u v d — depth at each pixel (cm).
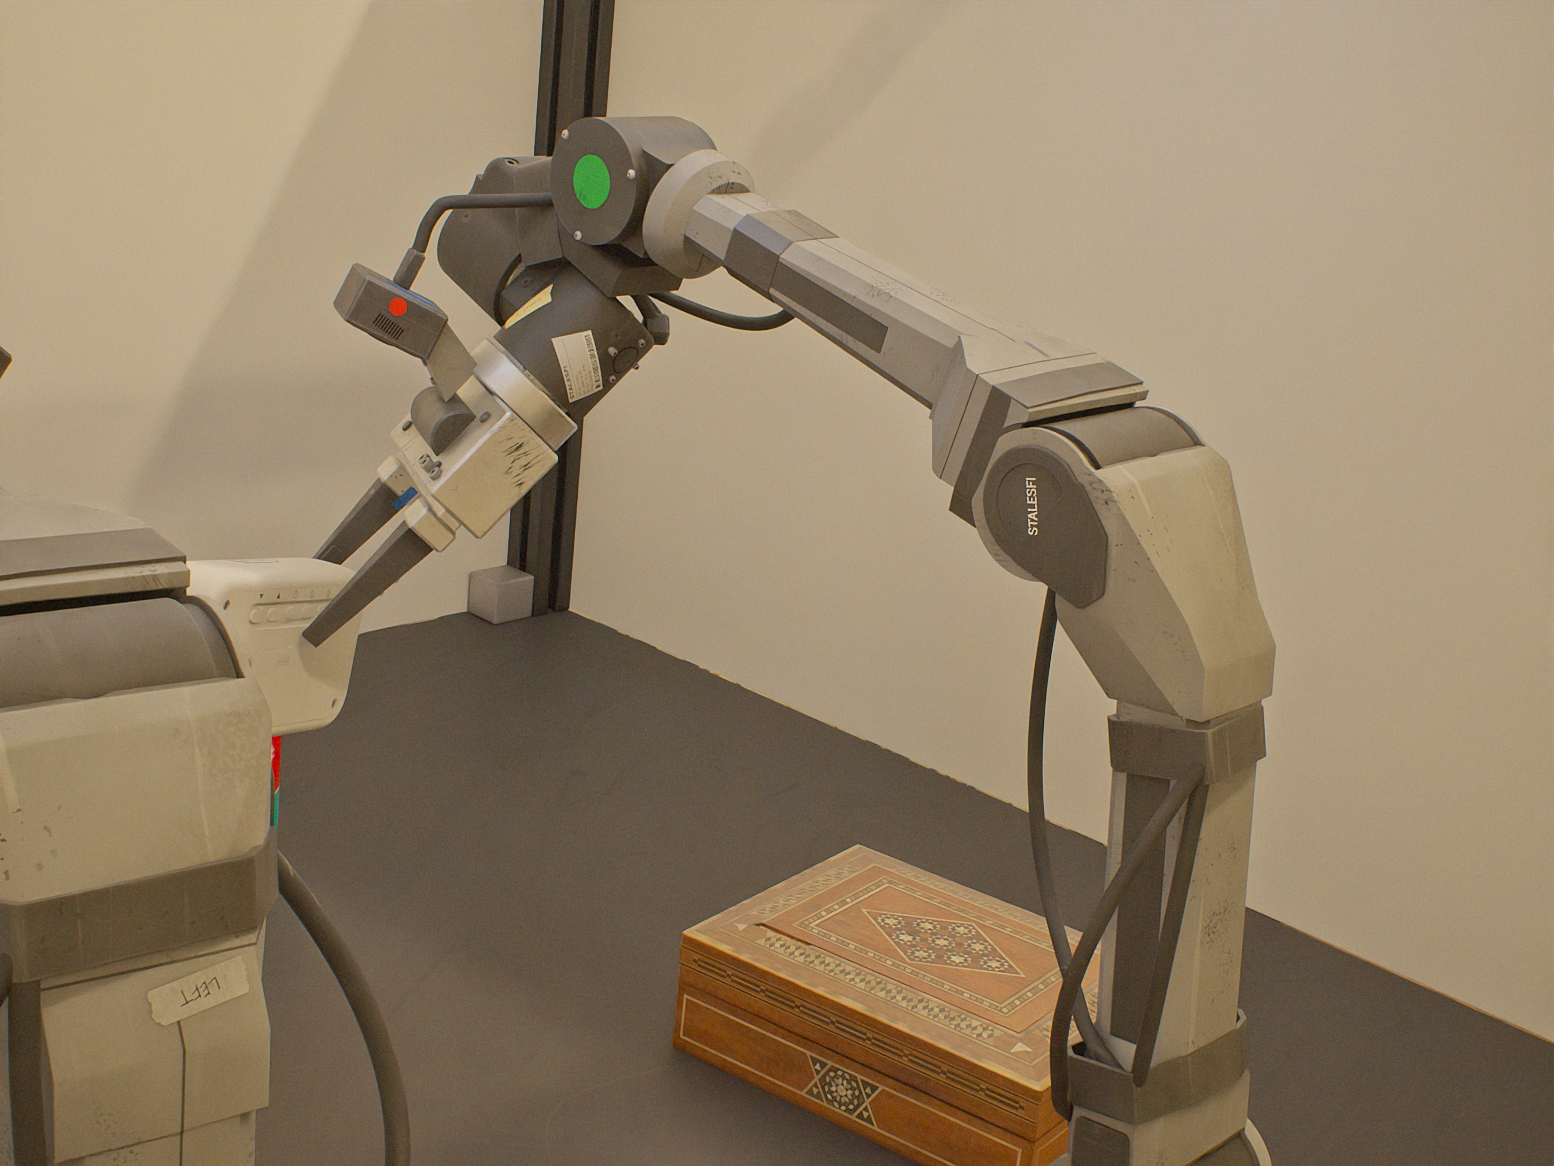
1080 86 146.1
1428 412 132.7
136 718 51.7
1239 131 138.5
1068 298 149.3
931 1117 112.9
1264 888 145.7
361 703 165.2
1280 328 138.6
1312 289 136.7
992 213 152.6
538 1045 121.3
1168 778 83.4
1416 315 132.3
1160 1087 85.5
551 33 174.4
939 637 161.7
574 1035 122.7
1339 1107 123.6
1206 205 140.9
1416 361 132.7
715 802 154.4
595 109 176.2
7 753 49.8
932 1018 113.7
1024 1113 109.5
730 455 173.6
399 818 146.9
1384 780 138.5
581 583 188.2
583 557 187.5
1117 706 85.7
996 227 152.5
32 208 148.8
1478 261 129.1
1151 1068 85.2
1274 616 142.1
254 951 51.9
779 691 173.8
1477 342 129.9
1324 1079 126.4
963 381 85.6
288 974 126.0
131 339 156.9
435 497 98.6
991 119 151.4
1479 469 131.0
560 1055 120.5
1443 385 131.8
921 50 154.7
